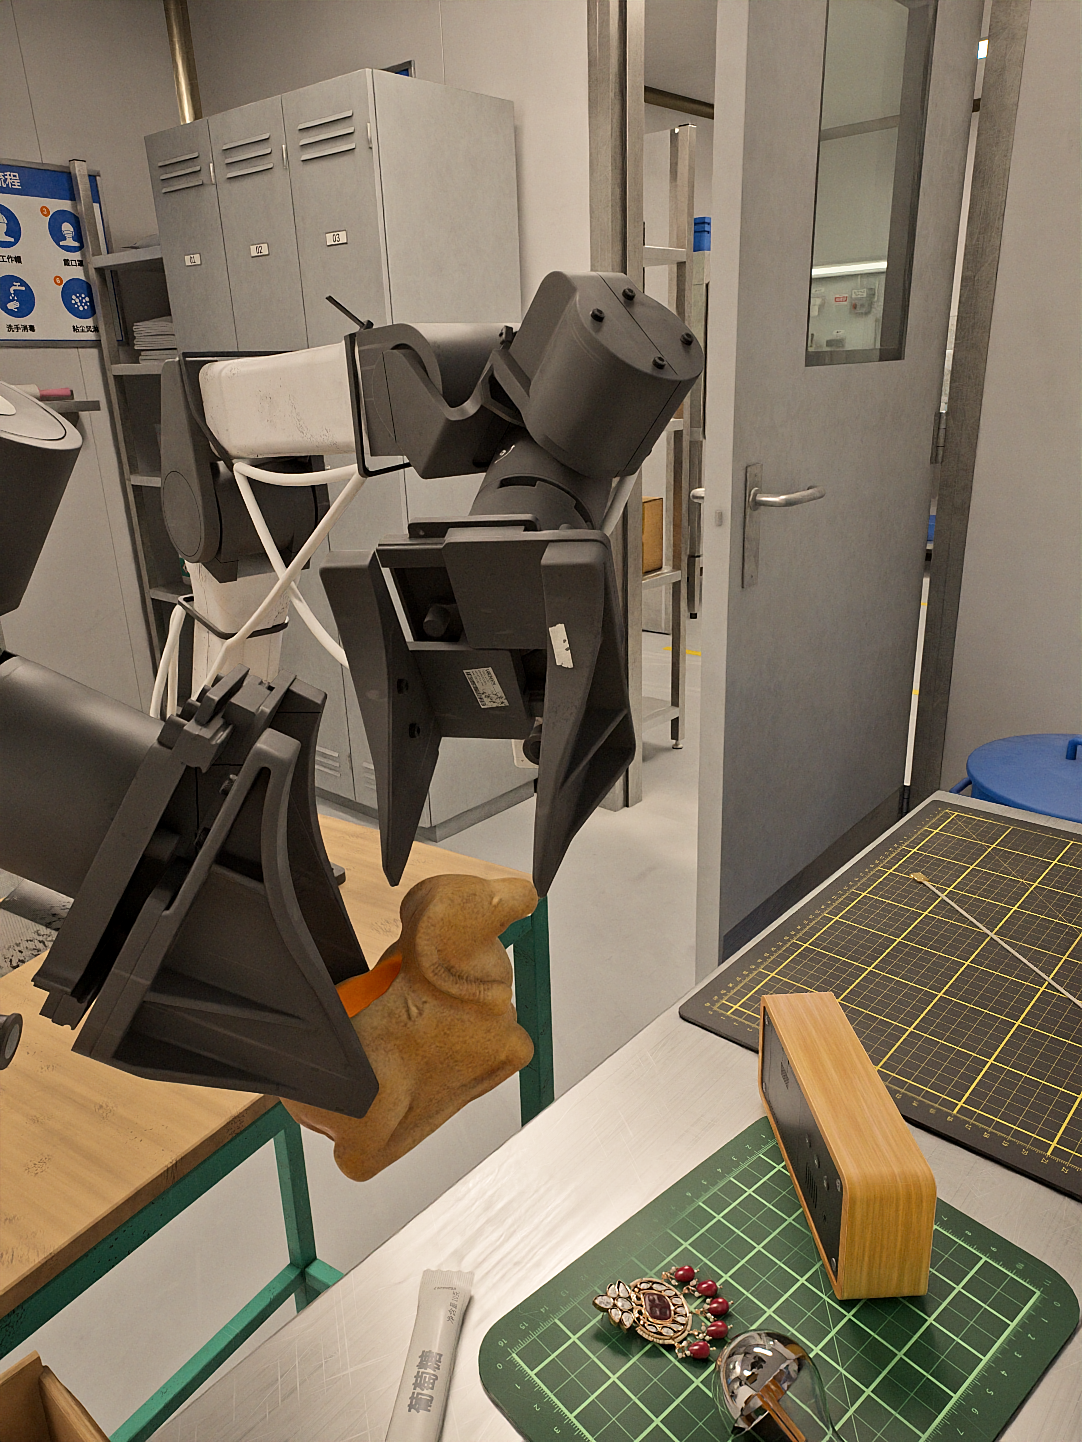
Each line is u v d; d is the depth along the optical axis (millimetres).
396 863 386
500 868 952
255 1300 1291
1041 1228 527
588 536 352
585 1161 577
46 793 277
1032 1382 448
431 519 378
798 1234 523
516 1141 593
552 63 2433
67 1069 700
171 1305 1446
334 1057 306
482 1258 518
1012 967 738
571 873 2598
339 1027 303
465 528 372
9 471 256
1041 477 1975
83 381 3243
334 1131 321
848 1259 472
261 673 746
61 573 3304
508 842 2779
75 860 282
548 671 364
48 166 3047
